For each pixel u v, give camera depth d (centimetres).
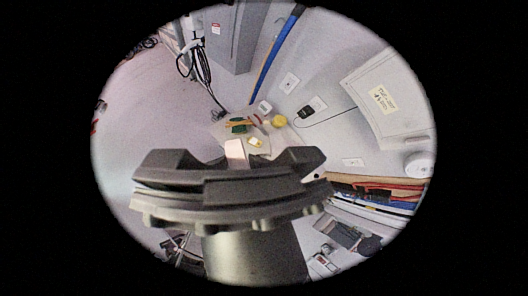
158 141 101.0
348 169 41.8
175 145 108.9
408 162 11.2
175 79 121.7
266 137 50.5
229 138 45.5
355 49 9.0
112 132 63.1
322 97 29.0
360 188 36.5
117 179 55.4
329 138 40.5
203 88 135.0
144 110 96.8
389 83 6.4
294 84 32.6
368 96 11.6
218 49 27.6
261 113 52.6
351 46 8.9
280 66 29.6
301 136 56.7
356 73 10.2
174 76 121.6
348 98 21.8
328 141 42.3
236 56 27.4
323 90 26.5
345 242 75.0
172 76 120.3
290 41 17.5
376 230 39.1
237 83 61.3
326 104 29.7
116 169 58.9
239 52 26.0
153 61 104.4
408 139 7.8
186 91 125.6
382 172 23.9
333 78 20.5
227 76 62.1
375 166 26.3
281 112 53.9
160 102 108.8
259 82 36.9
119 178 58.3
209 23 13.0
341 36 8.0
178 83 122.8
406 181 12.9
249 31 16.5
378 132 14.0
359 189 36.5
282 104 48.0
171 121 112.0
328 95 26.6
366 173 32.2
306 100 35.4
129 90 81.6
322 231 131.1
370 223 55.9
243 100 76.2
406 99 5.3
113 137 63.9
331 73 19.7
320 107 32.4
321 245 128.0
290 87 35.2
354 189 38.3
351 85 12.9
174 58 125.3
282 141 51.1
